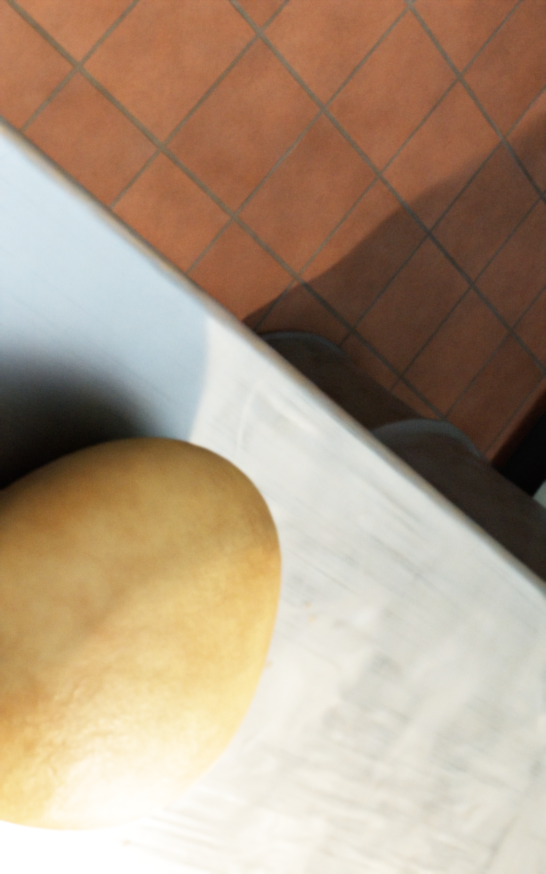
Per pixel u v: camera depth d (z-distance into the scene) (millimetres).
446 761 475
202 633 276
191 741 281
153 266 298
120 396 306
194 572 273
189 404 322
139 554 264
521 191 2050
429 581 423
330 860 447
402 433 1662
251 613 290
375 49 1728
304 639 390
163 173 1573
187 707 276
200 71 1552
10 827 336
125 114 1505
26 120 1423
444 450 1669
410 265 1940
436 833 491
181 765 282
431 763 469
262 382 336
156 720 270
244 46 1582
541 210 2103
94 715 262
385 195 1847
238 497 291
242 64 1590
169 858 386
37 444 295
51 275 280
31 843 344
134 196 1557
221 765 386
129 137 1521
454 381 2121
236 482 294
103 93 1475
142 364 307
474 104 1899
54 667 257
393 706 437
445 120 1871
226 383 328
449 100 1861
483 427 2226
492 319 2126
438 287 2003
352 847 454
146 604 265
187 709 276
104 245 287
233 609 284
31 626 256
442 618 437
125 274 294
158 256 300
